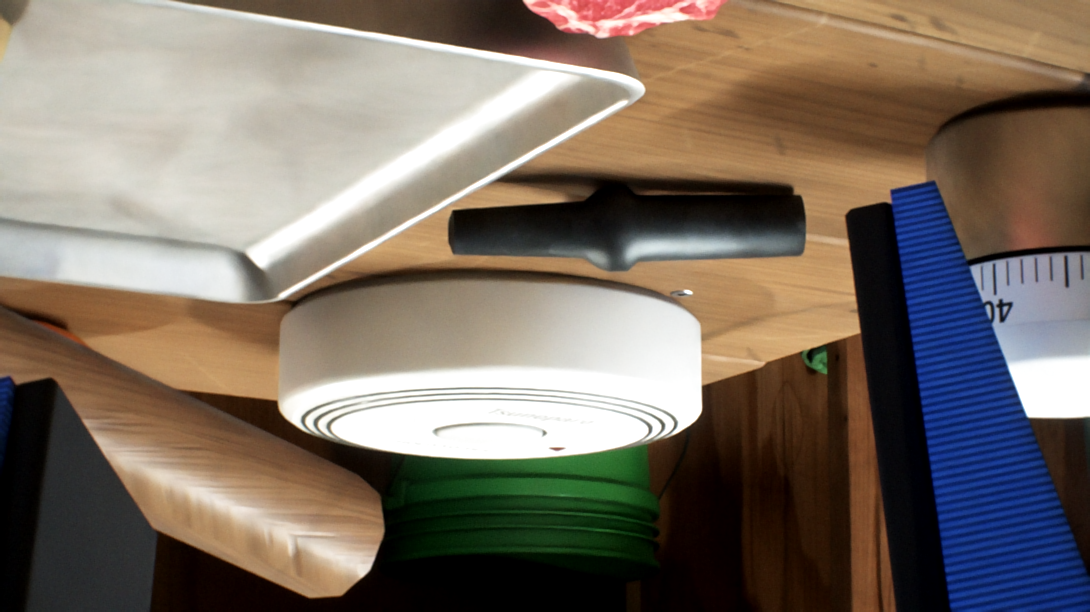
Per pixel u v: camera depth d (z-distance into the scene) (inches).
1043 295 20.95
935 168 22.08
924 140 22.66
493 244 23.71
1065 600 3.36
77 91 20.70
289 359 28.45
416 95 20.89
